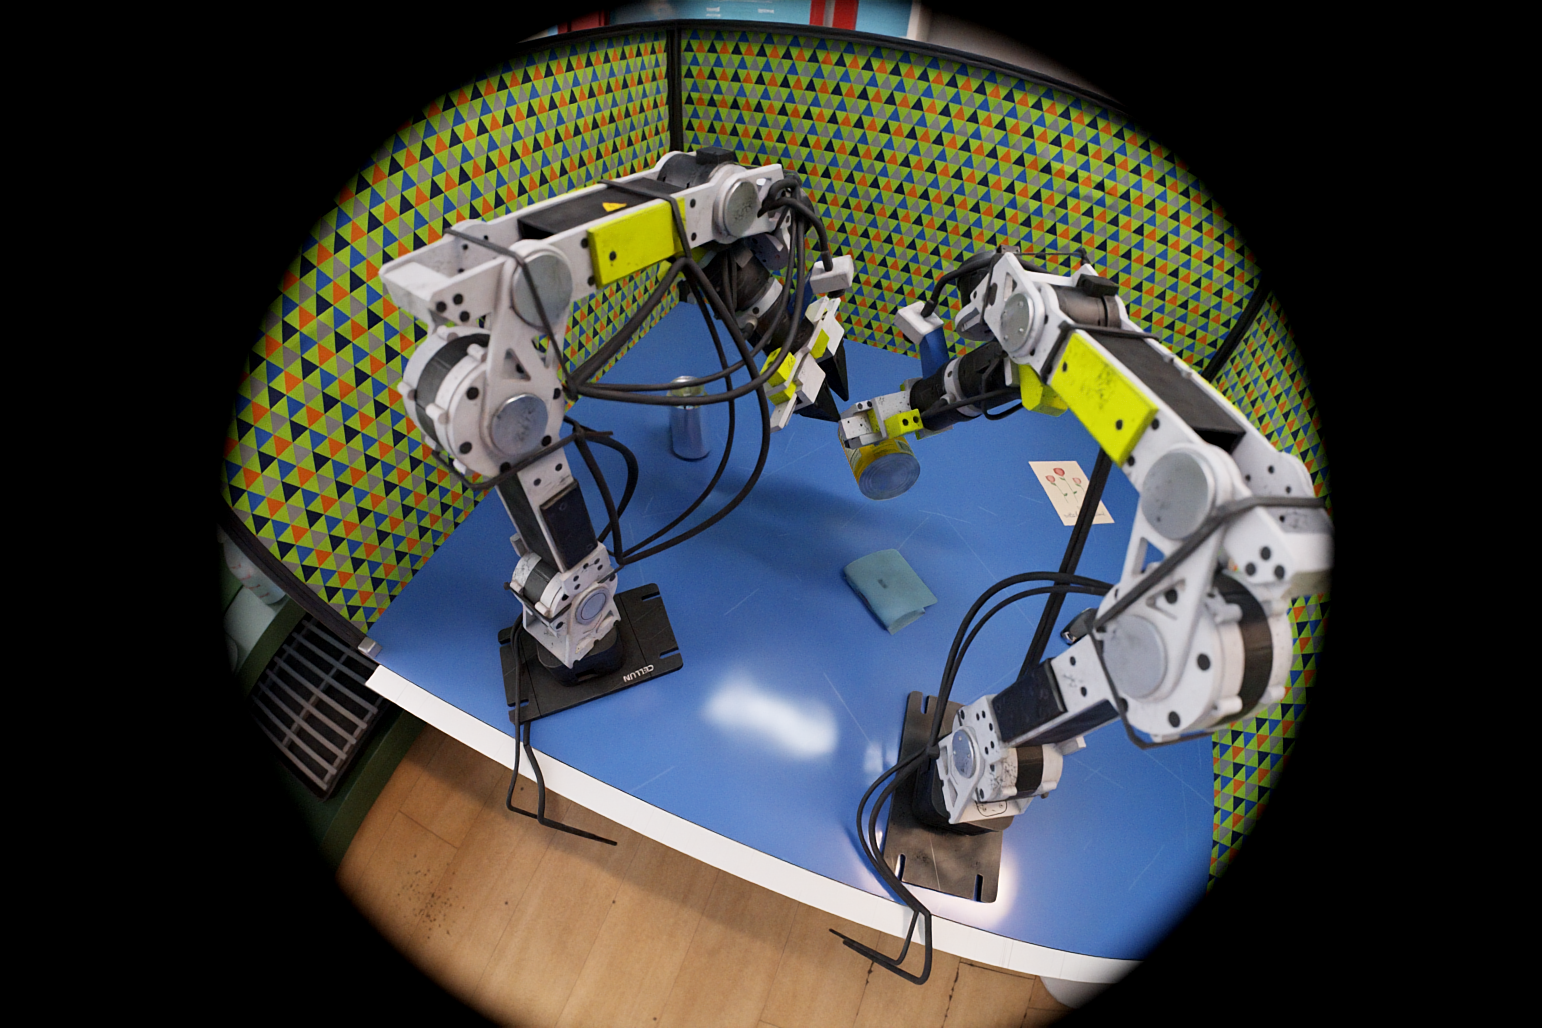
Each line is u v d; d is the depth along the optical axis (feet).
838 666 2.011
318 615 1.611
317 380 1.410
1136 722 0.777
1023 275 1.057
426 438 1.018
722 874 3.402
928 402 1.509
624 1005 2.836
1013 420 3.081
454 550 2.205
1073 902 1.520
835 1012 2.903
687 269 1.133
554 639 1.694
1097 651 0.880
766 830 1.632
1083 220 2.395
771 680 1.956
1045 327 1.015
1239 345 2.427
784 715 1.876
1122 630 0.782
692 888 3.330
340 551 1.701
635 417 2.832
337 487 1.615
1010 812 1.453
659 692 1.894
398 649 1.896
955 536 2.469
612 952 3.034
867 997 2.968
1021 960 1.417
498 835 3.405
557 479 1.190
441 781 3.580
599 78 2.023
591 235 0.895
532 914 3.118
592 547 1.429
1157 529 0.708
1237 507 0.575
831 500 2.555
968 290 1.373
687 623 2.078
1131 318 2.671
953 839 1.615
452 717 1.770
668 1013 2.834
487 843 3.361
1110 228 2.367
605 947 3.048
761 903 3.305
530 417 0.985
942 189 2.553
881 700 1.938
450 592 2.075
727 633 2.063
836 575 2.277
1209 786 1.766
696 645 2.021
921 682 1.994
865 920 1.489
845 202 2.792
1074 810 1.714
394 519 1.914
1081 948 1.423
